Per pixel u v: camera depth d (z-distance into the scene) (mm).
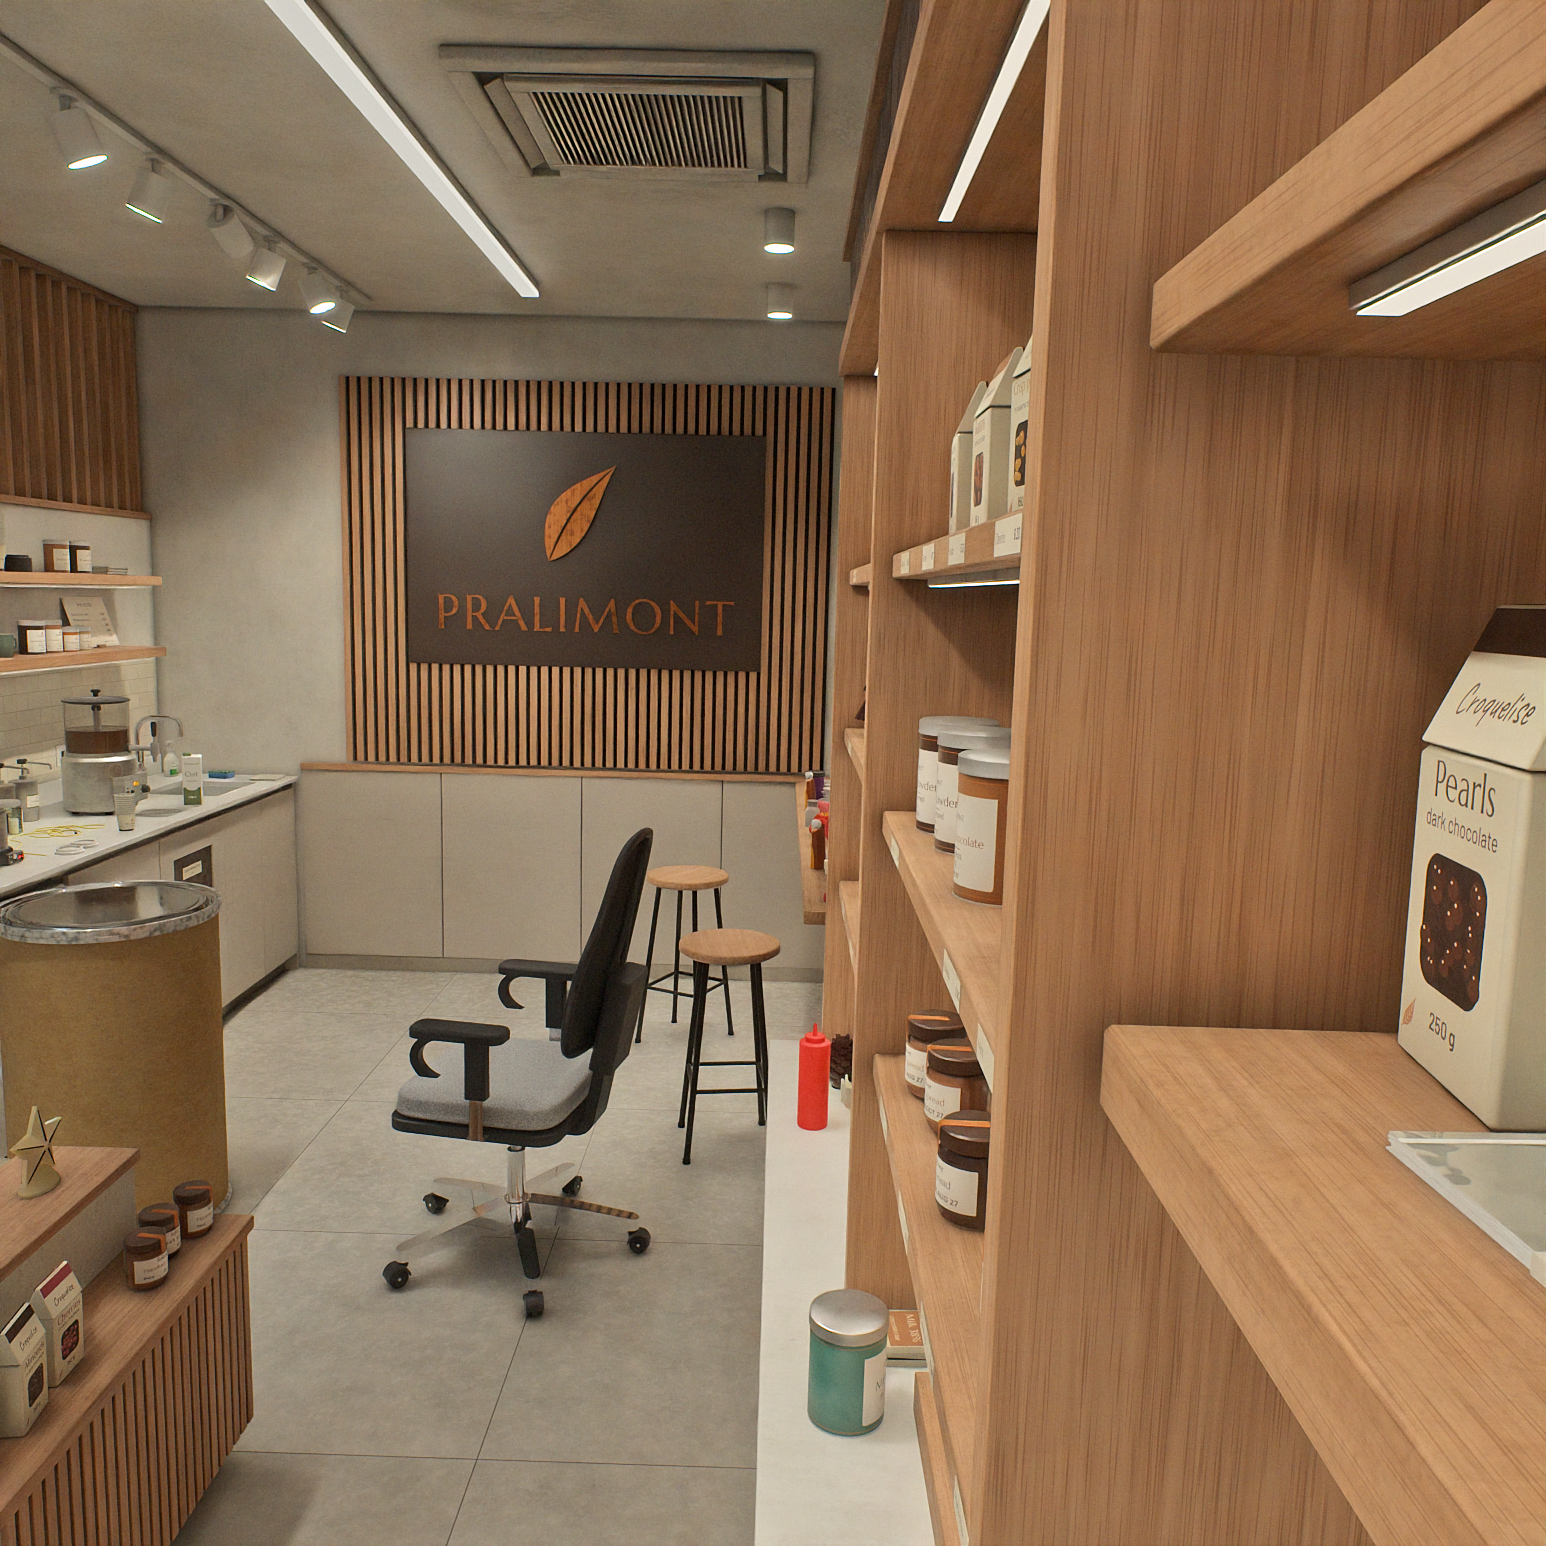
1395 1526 291
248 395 5548
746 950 3941
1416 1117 463
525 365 5513
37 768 4819
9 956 3255
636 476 5531
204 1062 3492
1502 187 305
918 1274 1094
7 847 3859
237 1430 2520
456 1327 3067
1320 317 446
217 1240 2452
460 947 5871
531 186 3729
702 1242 3498
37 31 2754
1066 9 516
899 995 1609
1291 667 552
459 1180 3585
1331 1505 607
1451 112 284
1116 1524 611
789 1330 1619
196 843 4815
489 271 4743
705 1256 3424
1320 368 534
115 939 3245
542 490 5545
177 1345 2251
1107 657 552
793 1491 1328
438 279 4887
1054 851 565
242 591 5669
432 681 5683
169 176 3721
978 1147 1153
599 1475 2566
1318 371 534
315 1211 3615
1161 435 539
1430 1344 320
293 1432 2673
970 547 897
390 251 4495
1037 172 1270
